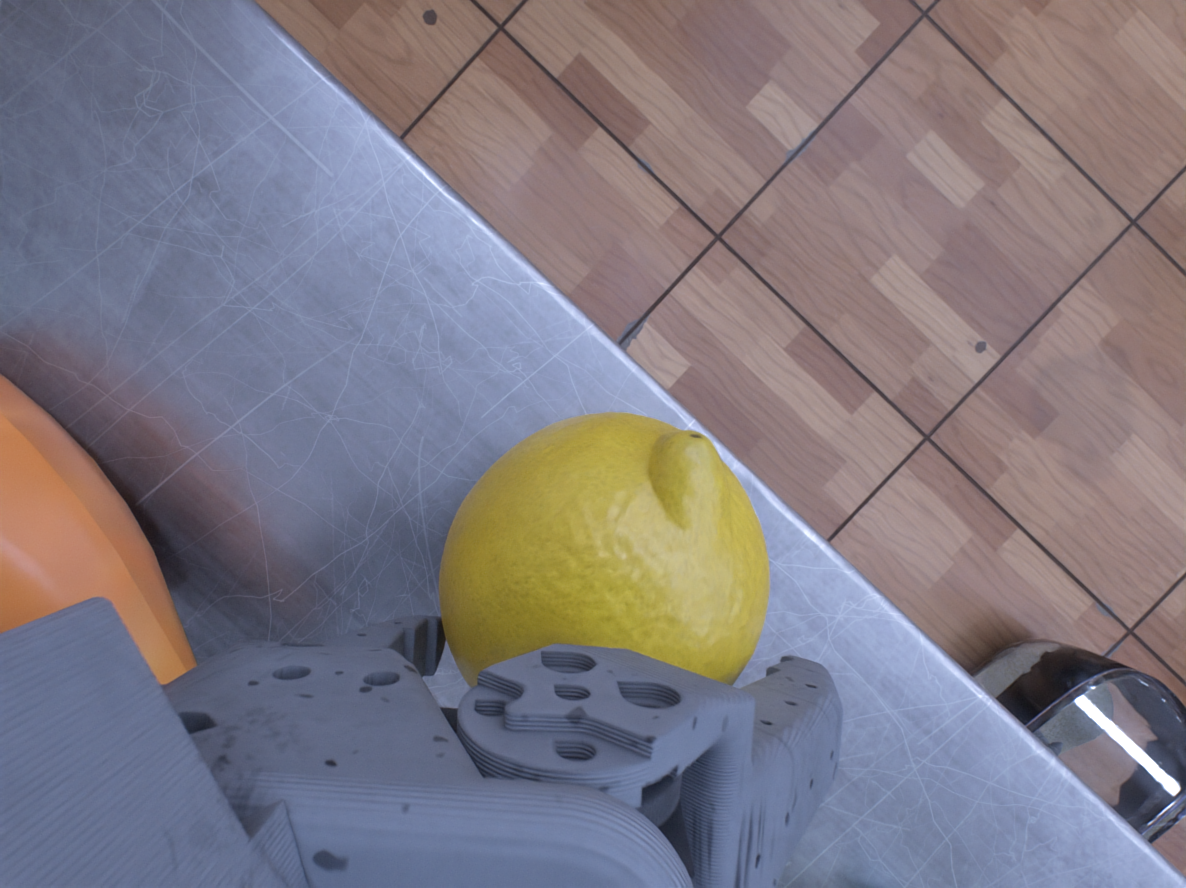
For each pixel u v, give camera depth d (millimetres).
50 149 156
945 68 1041
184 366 159
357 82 1029
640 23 1031
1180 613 1091
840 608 165
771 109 1040
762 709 95
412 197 158
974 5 1037
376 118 158
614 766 52
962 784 167
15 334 158
